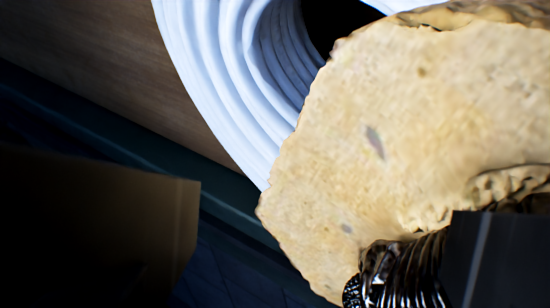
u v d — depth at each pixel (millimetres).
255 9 154
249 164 208
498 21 84
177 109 345
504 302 54
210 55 178
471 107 89
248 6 155
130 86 367
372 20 197
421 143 98
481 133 89
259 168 204
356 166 113
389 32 90
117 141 396
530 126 84
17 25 427
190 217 68
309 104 111
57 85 464
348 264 139
